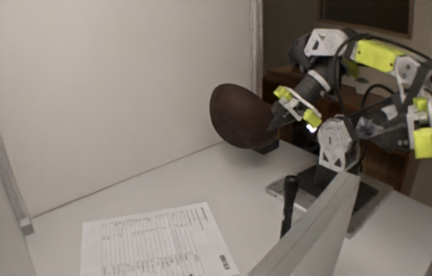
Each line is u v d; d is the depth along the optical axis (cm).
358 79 151.6
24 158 55.2
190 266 50.2
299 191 66.9
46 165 59.4
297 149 87.9
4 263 26.0
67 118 59.6
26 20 45.7
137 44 64.5
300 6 175.7
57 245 53.0
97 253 52.1
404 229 54.6
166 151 80.8
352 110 137.4
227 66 84.3
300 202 63.3
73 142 62.4
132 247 54.0
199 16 72.3
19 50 47.1
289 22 187.6
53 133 58.4
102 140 67.2
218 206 65.4
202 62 78.3
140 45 65.1
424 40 120.2
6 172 51.0
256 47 84.9
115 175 72.7
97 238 55.7
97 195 69.0
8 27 43.6
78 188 66.7
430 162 137.8
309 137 187.2
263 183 72.8
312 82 57.8
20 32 45.8
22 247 44.9
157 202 66.9
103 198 68.0
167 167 80.4
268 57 213.9
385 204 62.7
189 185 72.8
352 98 145.1
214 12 74.7
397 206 61.6
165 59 70.8
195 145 86.8
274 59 210.0
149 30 65.1
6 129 50.5
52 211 62.7
